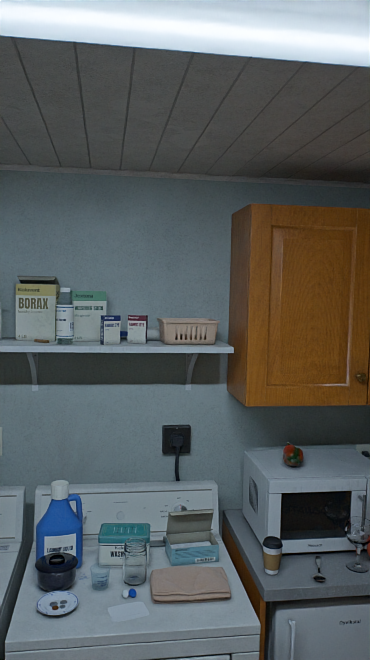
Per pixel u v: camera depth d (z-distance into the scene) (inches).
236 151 71.20
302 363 78.13
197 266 87.63
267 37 32.27
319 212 76.73
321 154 71.75
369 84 47.05
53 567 64.87
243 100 51.78
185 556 72.35
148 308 87.03
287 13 29.41
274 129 60.98
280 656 69.38
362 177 85.78
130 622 59.76
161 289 87.09
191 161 77.40
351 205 90.50
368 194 90.77
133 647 58.06
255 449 91.40
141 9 29.33
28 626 58.66
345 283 78.27
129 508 80.77
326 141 65.41
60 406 86.24
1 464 85.64
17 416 85.42
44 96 51.93
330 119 56.94
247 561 75.29
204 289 88.08
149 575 69.55
